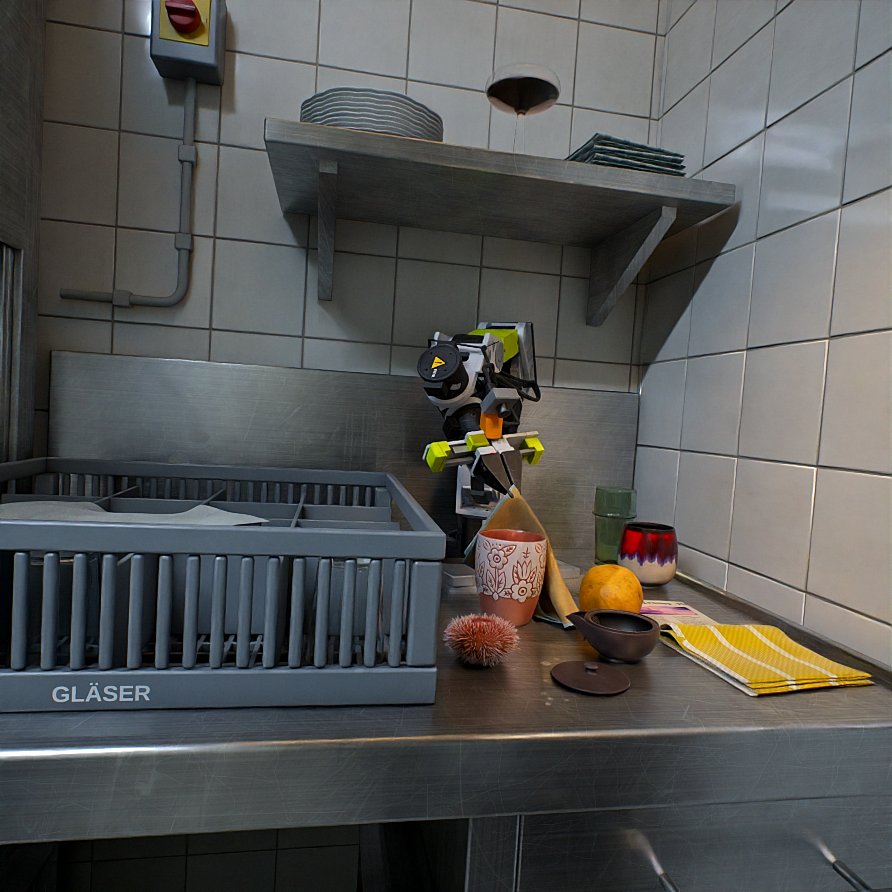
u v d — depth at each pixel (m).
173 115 1.051
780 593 0.817
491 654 0.590
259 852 1.149
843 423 0.731
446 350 0.804
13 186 0.885
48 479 0.892
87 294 1.022
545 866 0.497
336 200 0.954
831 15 0.784
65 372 1.022
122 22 1.031
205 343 1.081
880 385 0.685
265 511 0.841
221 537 0.480
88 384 1.029
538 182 0.876
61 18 1.013
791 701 0.570
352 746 0.433
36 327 0.986
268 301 1.095
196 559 0.480
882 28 0.708
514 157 0.853
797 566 0.790
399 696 0.512
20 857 0.926
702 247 1.033
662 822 0.513
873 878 0.554
